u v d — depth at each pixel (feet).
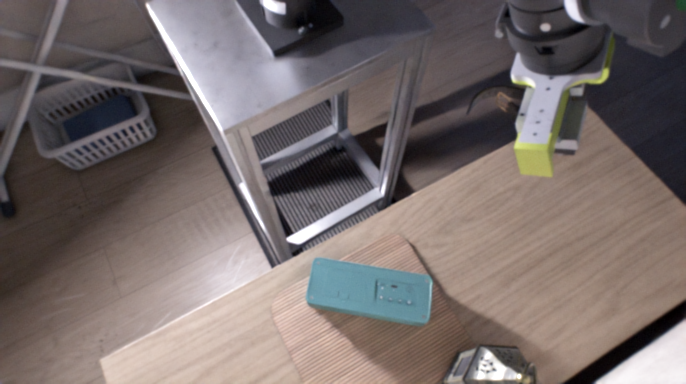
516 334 1.892
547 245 2.062
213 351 1.857
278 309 1.922
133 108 5.434
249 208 4.946
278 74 2.382
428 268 2.012
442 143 5.349
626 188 2.189
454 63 5.877
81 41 5.014
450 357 1.842
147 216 4.928
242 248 4.774
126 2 4.905
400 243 2.052
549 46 0.976
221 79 2.366
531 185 2.194
